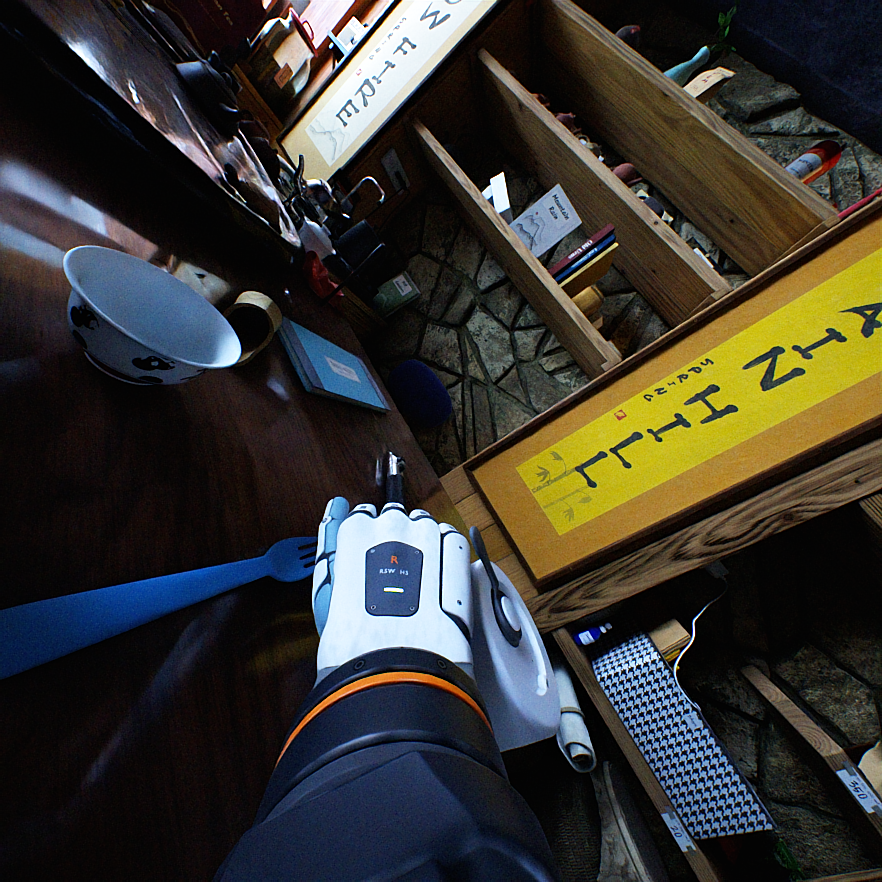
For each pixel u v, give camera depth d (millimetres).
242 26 783
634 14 1156
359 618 113
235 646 152
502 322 1256
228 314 283
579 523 823
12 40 225
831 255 684
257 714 144
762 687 821
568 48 1042
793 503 680
